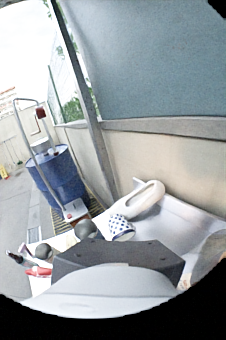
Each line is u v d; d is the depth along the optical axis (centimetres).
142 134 34.8
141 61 22.7
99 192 136.5
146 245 6.7
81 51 45.2
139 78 26.4
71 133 147.6
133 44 21.4
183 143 21.1
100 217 35.6
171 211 24.4
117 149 54.1
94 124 53.2
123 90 34.5
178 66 14.7
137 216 30.2
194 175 19.0
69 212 85.7
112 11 17.8
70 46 42.2
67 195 100.4
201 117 14.1
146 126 30.5
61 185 96.1
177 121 20.2
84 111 52.8
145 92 26.9
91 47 37.3
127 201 34.6
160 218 24.8
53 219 117.5
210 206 12.5
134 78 28.0
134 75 27.4
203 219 11.6
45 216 128.6
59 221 108.3
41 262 16.7
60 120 253.2
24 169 372.1
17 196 194.1
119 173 61.9
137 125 34.0
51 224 112.1
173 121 21.3
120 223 24.2
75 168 118.1
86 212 81.5
